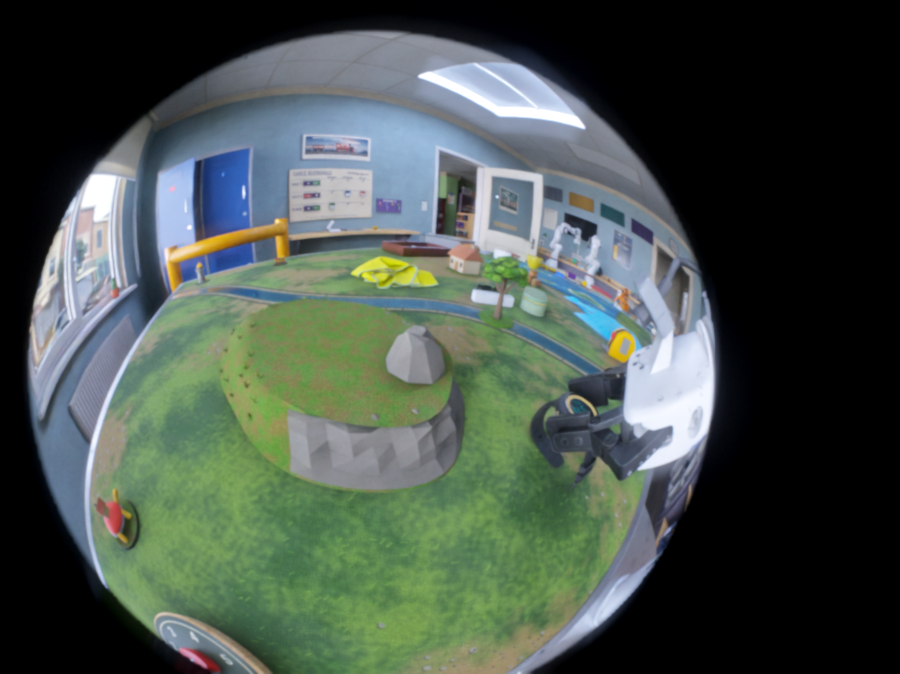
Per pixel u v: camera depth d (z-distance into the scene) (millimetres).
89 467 110
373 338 258
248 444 194
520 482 164
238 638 53
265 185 1641
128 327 1090
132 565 58
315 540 133
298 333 266
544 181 2712
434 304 469
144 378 259
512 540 124
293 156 1567
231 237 933
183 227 1132
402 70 681
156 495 131
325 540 133
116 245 831
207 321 409
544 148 1613
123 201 651
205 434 197
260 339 256
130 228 949
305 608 90
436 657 54
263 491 159
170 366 285
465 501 157
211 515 134
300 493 162
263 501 152
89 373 567
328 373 208
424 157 2066
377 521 147
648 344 457
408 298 490
